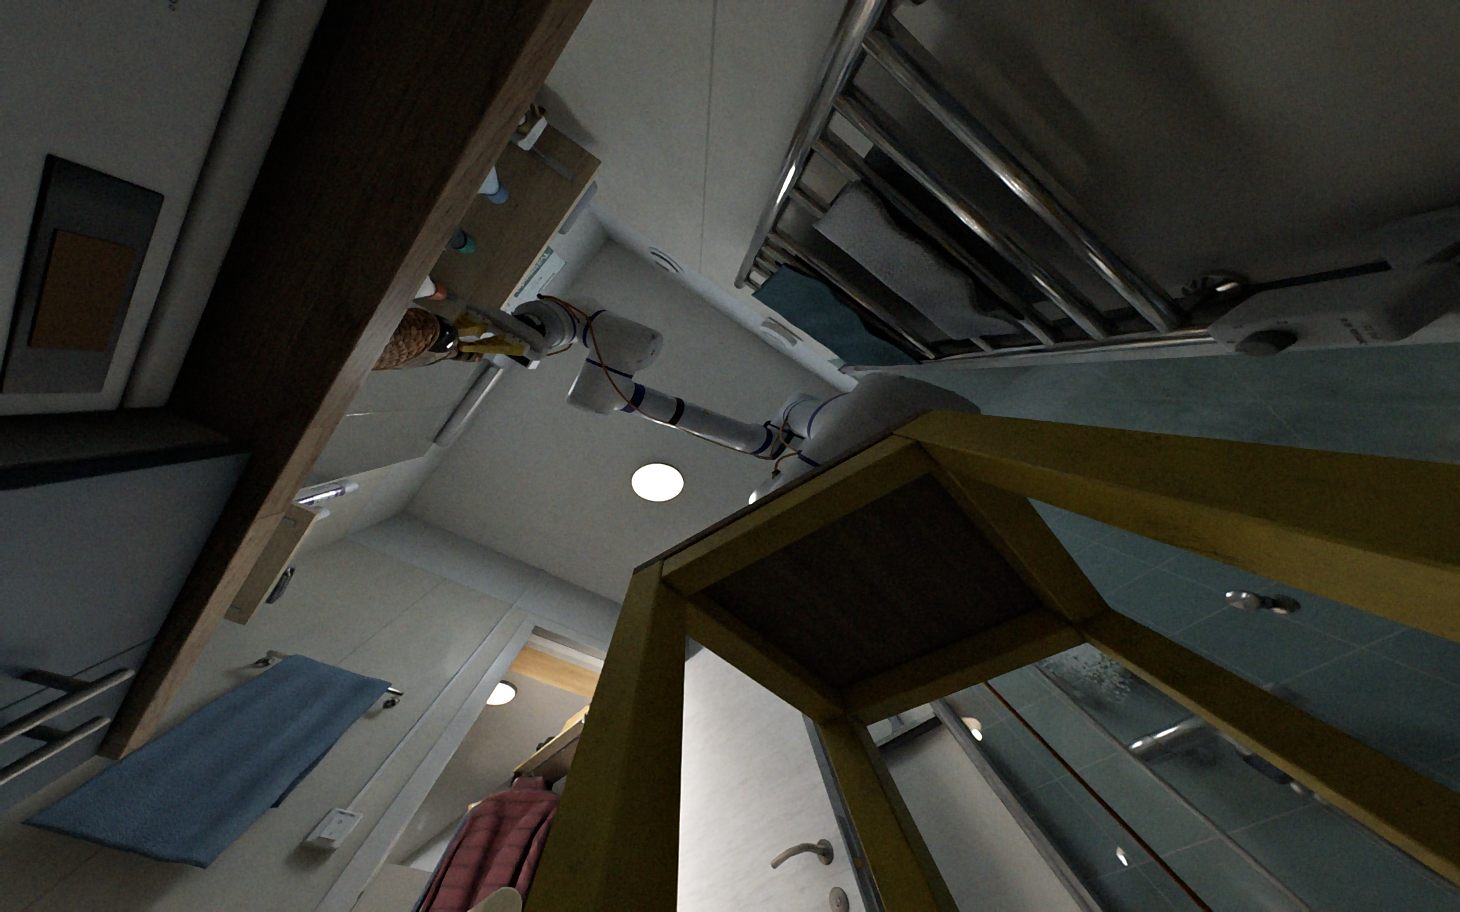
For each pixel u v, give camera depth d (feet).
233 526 1.043
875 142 1.079
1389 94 0.680
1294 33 0.677
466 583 6.106
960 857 2.651
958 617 1.296
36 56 0.427
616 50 1.687
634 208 3.461
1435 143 0.701
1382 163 0.759
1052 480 0.574
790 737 3.779
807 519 0.984
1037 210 0.993
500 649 5.381
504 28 0.642
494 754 9.896
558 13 0.656
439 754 3.906
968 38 0.945
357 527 5.746
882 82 1.163
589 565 7.373
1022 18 0.857
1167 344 1.145
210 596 1.146
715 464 6.512
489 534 7.037
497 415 6.088
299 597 4.551
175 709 3.219
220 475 0.912
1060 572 1.072
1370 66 0.665
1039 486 0.621
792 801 3.303
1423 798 0.638
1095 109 0.934
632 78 1.802
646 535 7.102
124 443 0.770
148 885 2.474
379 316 0.846
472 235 2.898
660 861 0.472
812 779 3.304
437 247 0.829
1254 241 1.003
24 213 0.497
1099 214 1.165
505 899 2.131
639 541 7.156
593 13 1.561
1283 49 0.699
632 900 0.418
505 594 6.344
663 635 0.858
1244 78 0.757
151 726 1.484
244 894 2.630
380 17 0.634
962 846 2.683
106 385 0.706
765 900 2.916
